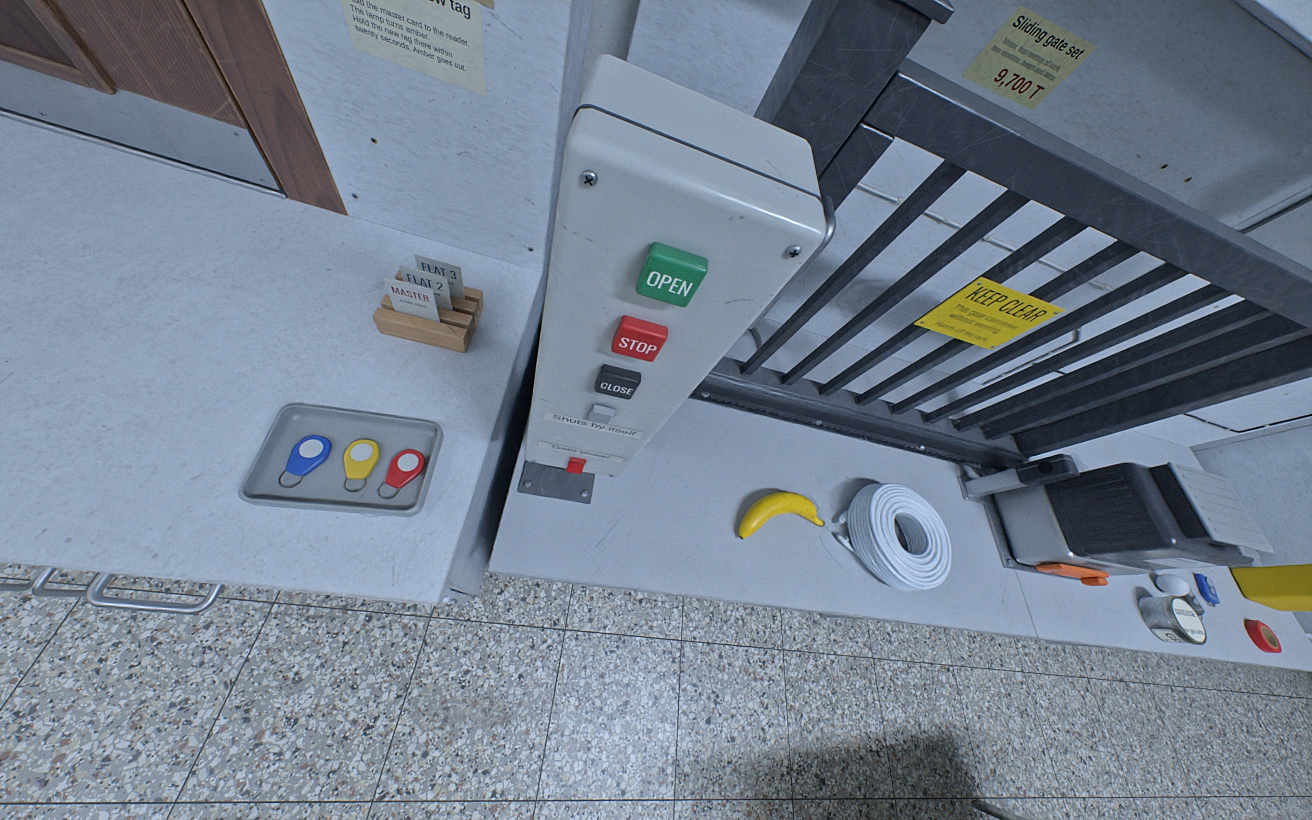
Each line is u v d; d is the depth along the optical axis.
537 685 0.892
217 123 0.450
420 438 0.444
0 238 0.409
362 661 0.821
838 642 1.150
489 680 0.870
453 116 0.423
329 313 0.479
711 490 0.631
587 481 0.571
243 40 0.380
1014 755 1.162
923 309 0.792
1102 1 0.405
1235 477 1.112
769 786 0.942
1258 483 1.075
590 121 0.118
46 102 0.447
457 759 0.799
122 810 0.652
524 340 0.581
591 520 0.554
